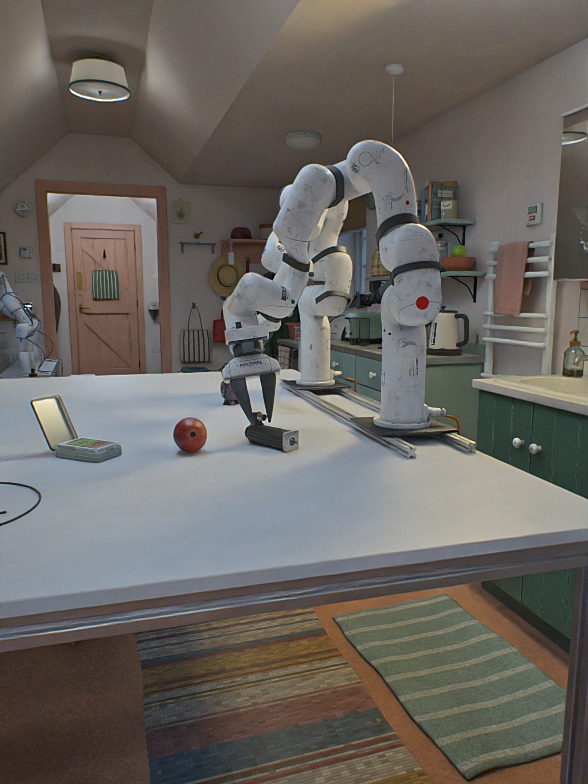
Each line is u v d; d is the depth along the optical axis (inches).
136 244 312.24
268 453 45.93
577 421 72.34
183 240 213.71
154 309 315.03
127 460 43.90
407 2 80.87
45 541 29.38
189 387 79.19
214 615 26.57
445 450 46.92
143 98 159.37
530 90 104.20
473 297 122.32
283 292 51.83
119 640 81.64
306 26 88.11
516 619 87.14
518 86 107.09
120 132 196.79
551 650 79.51
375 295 137.16
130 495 36.19
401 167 46.56
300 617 87.26
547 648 79.96
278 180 204.93
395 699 69.78
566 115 87.98
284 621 86.17
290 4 82.53
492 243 111.55
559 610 76.80
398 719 66.48
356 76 108.07
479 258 120.52
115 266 312.13
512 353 112.10
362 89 114.84
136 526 31.31
